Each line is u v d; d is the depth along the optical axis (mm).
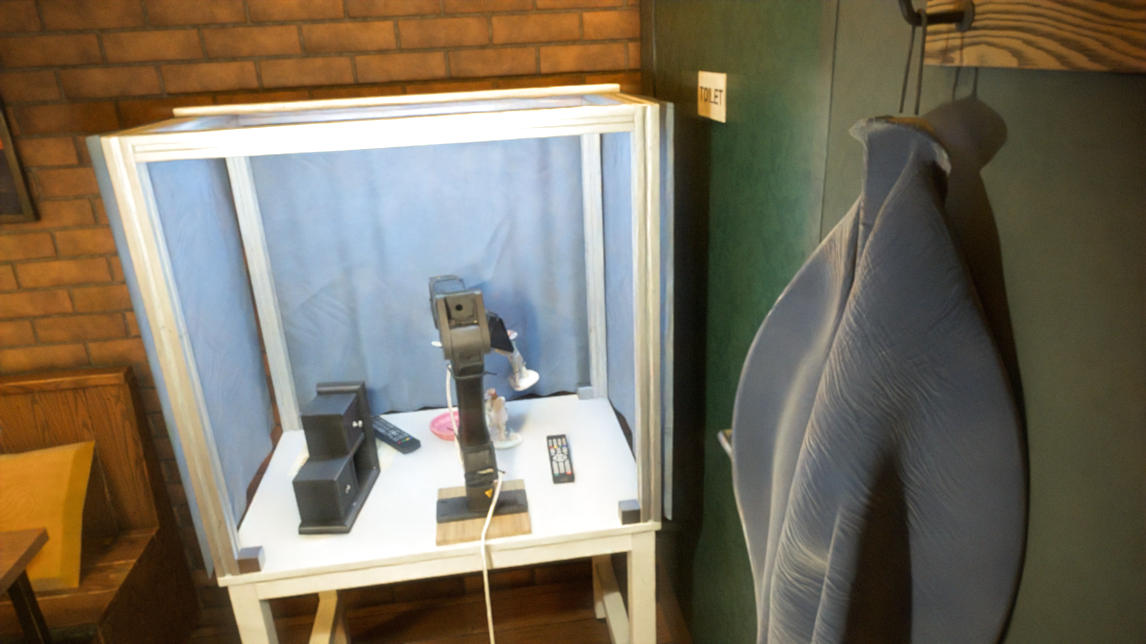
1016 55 565
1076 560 574
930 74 702
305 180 1761
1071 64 514
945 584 698
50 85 1740
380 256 1850
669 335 1364
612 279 1848
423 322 1929
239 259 1771
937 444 662
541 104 1725
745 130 1211
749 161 1206
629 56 1887
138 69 1752
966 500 658
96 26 1710
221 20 1739
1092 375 542
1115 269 514
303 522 1510
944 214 620
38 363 1962
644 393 1384
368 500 1608
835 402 679
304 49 1788
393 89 1841
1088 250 536
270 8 1744
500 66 1855
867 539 692
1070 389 564
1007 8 570
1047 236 574
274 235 1799
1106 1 481
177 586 2145
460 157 1800
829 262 758
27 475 1896
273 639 1497
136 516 2052
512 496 1557
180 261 1403
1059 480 584
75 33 1714
